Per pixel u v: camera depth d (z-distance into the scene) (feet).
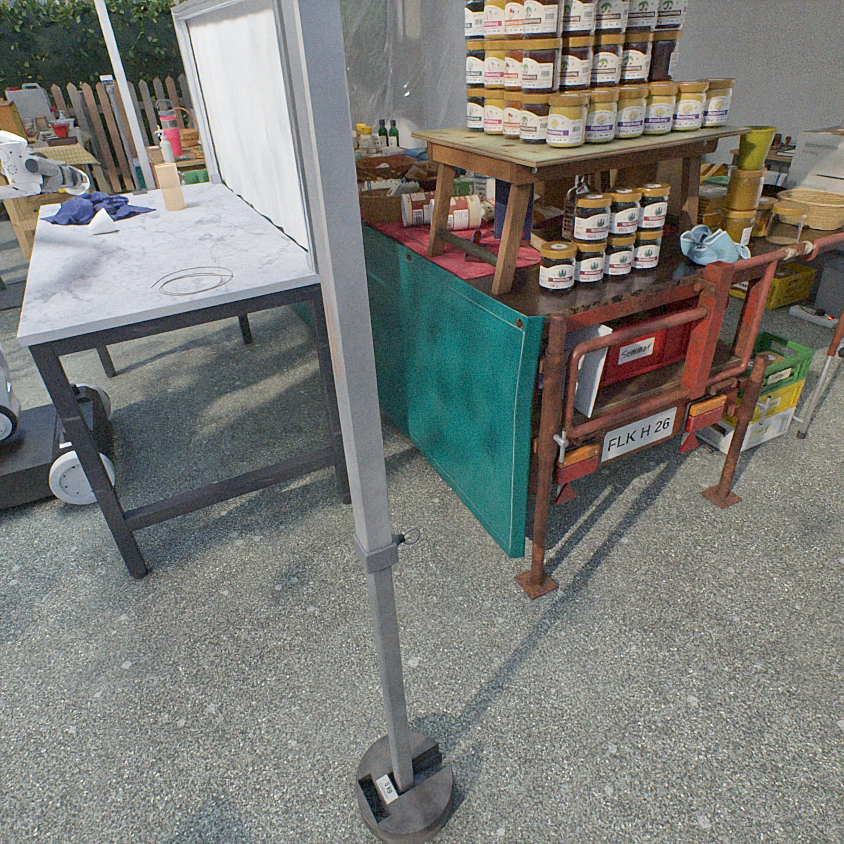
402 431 7.161
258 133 6.163
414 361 6.194
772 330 9.695
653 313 5.707
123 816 4.020
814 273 10.383
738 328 5.500
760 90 10.474
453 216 5.840
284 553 6.016
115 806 4.076
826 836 3.726
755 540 5.840
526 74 4.101
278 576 5.761
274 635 5.188
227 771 4.233
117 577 5.851
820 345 9.179
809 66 9.679
